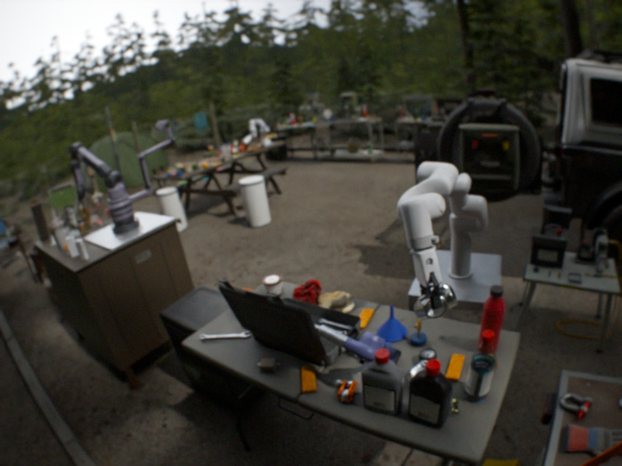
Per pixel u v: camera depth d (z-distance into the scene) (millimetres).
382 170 6610
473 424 890
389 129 9891
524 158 2364
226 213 5464
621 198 2129
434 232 3897
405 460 1530
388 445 1637
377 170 6645
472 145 2325
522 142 2324
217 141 8349
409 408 951
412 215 968
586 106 2078
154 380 2280
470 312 2534
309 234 4303
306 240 4156
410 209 967
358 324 1340
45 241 2400
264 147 5943
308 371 1204
